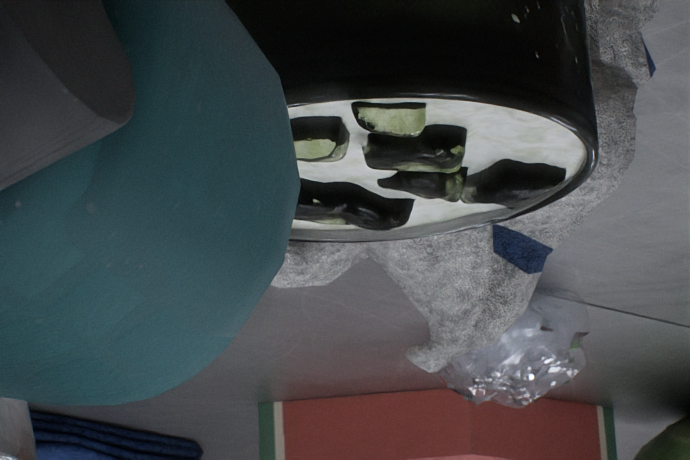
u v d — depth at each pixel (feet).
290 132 0.359
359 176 1.069
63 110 0.261
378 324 3.368
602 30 1.862
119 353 0.331
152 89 0.299
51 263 0.299
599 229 2.902
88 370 0.333
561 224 1.865
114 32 0.295
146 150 0.300
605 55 1.946
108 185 0.296
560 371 3.770
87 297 0.312
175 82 0.305
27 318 0.309
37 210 0.288
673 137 2.534
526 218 1.840
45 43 0.256
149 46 0.298
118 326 0.324
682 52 2.259
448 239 1.693
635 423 4.280
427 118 0.988
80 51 0.271
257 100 0.337
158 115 0.301
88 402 0.350
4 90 0.255
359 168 1.050
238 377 3.693
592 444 4.039
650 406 4.117
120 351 0.331
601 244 2.976
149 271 0.316
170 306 0.328
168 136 0.304
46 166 0.276
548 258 3.034
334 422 3.873
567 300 3.276
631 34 1.853
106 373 0.336
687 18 2.166
